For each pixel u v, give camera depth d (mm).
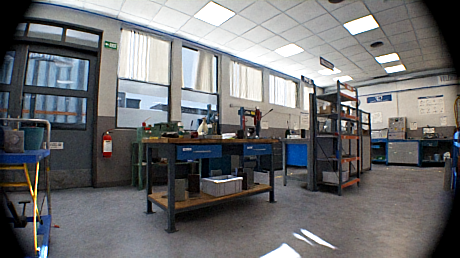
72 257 1291
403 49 4760
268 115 6529
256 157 5483
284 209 2489
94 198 2837
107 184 3596
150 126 3677
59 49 3221
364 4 3237
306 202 2760
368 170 5533
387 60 5559
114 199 2841
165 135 2120
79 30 3409
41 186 3022
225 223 2067
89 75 3551
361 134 5050
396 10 3238
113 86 3708
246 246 1593
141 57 4085
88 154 3524
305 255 1428
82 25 3348
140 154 3468
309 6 3431
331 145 3893
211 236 1772
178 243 1632
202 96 5110
